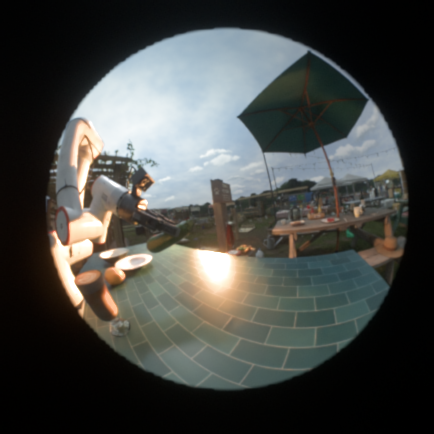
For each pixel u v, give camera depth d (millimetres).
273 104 800
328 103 482
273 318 124
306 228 837
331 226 682
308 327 67
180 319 135
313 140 1378
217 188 884
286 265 319
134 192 196
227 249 912
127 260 373
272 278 269
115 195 156
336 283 129
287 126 1282
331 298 99
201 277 333
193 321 135
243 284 271
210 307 184
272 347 56
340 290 101
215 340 88
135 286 217
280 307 148
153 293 210
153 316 121
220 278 320
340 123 653
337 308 64
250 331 104
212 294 237
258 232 4121
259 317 136
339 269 167
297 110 956
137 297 168
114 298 115
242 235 4069
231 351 62
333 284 133
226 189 1003
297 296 161
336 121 680
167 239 222
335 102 377
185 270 387
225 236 914
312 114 878
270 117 1052
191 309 173
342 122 600
